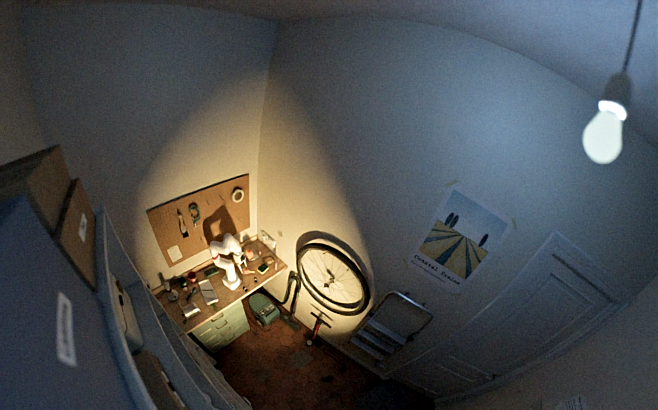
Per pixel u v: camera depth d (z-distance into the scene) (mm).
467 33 533
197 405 337
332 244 1465
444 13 461
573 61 226
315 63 1041
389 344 1496
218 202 1494
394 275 1229
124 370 144
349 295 1557
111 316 205
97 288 225
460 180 824
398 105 879
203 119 1082
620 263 279
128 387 125
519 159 613
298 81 1160
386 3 546
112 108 528
